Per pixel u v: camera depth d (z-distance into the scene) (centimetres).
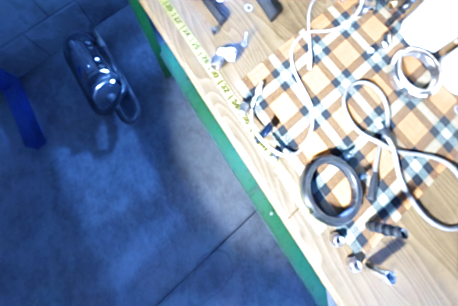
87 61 106.1
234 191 115.1
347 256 28.8
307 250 29.3
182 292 104.1
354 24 37.3
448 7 29.4
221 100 34.7
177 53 37.3
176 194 115.3
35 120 125.2
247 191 93.0
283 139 32.6
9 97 122.5
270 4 36.6
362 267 28.5
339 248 29.1
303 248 30.6
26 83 133.4
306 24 37.9
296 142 32.5
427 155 30.9
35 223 113.3
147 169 118.9
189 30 38.1
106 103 113.0
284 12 38.6
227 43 37.3
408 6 32.8
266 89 34.7
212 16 38.7
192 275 105.8
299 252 86.8
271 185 31.3
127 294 104.4
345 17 37.7
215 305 102.5
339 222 28.0
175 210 113.3
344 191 30.6
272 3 39.1
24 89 132.5
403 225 29.7
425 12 32.5
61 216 113.8
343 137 32.5
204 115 101.9
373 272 26.7
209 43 37.4
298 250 87.0
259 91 33.7
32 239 111.4
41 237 111.5
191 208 113.4
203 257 107.6
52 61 136.9
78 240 110.8
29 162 121.3
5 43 115.9
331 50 36.1
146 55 136.5
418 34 34.1
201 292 103.9
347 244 29.2
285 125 33.1
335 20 37.6
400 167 31.2
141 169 119.0
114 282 105.8
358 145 32.1
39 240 111.2
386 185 30.7
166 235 110.5
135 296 104.1
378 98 33.9
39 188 117.6
